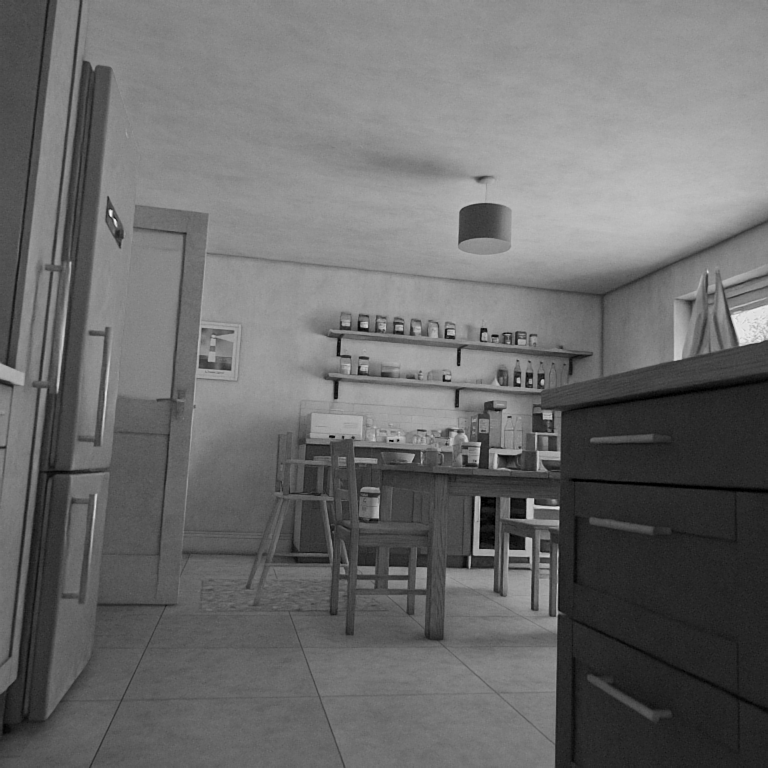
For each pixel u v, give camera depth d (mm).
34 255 1690
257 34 2759
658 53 2757
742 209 4279
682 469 1030
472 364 6102
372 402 5880
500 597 4177
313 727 1974
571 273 5803
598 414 1282
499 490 3198
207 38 2802
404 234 5036
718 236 4767
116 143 2164
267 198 4474
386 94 3157
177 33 2778
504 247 3964
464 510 5355
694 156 3614
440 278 6127
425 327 6049
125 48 2898
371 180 4114
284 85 3123
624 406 1197
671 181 3928
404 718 2079
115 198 2212
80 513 2038
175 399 3546
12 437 1625
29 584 1846
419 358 6007
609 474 1229
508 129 3424
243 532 5549
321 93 3175
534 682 2502
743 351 879
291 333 5801
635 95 3066
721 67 2830
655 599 1082
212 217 4875
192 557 5233
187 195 4488
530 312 6270
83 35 1994
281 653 2722
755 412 893
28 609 1839
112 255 2231
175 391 3612
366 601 3842
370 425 5847
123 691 2197
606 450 1245
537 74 2942
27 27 1699
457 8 2547
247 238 5298
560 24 2609
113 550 3481
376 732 1959
